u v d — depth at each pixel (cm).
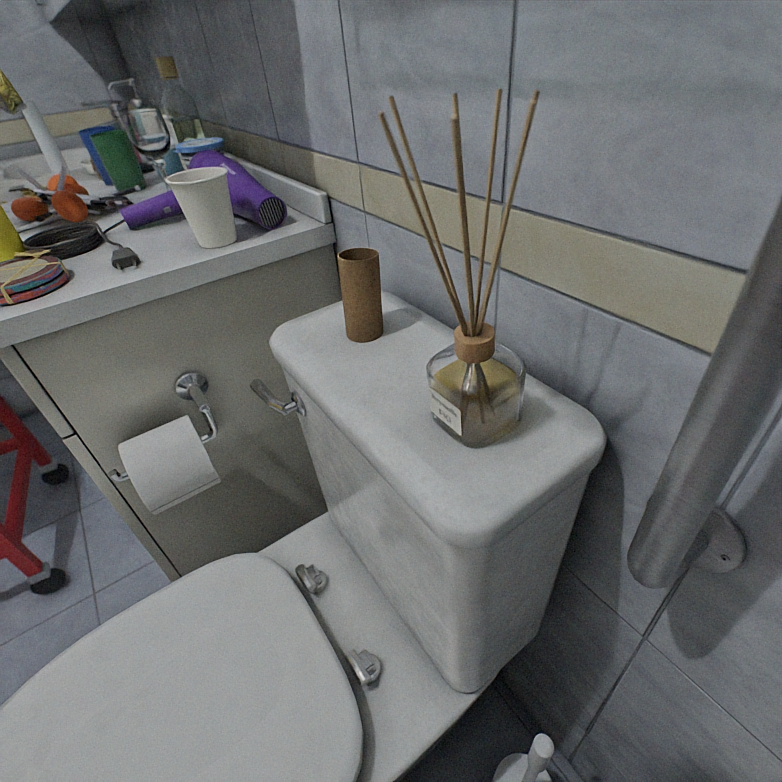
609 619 53.2
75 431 63.4
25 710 54.3
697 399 23.6
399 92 45.2
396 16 41.4
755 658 38.2
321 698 52.9
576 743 75.7
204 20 77.8
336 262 74.6
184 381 67.3
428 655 58.8
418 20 39.5
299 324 55.7
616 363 37.4
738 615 37.8
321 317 56.6
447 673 54.3
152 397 66.5
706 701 45.4
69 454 155.7
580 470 36.9
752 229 25.9
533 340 44.2
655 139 28.1
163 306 61.4
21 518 111.3
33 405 173.9
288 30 57.3
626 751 62.9
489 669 54.0
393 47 43.3
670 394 34.5
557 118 32.7
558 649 66.9
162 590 65.7
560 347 41.7
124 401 64.4
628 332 35.2
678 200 28.4
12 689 98.5
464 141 40.9
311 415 54.6
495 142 27.1
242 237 66.8
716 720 45.3
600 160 31.4
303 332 54.1
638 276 32.7
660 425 36.4
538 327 43.0
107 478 68.4
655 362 34.4
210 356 68.8
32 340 54.5
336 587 68.4
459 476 35.2
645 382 35.9
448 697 56.2
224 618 60.9
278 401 56.2
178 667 56.5
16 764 50.0
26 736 52.0
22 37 128.0
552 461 35.9
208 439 67.0
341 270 47.4
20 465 123.8
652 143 28.3
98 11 111.2
